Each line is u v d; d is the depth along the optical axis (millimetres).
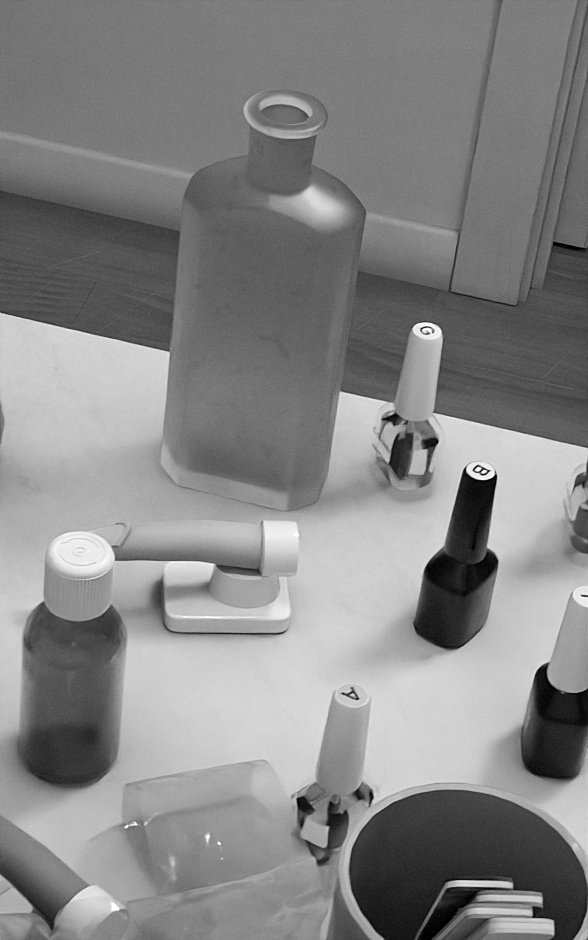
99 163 2458
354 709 809
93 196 2485
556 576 989
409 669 939
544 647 956
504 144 2325
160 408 1048
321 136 2383
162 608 948
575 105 2326
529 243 2402
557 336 2408
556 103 2285
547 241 2429
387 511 1010
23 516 986
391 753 904
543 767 898
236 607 943
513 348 2386
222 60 2357
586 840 880
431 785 763
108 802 871
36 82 2425
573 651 870
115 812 868
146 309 2376
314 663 936
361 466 1031
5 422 1031
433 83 2315
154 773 884
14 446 1019
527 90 2283
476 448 1049
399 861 781
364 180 2402
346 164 2396
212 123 2404
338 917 734
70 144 2462
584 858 746
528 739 897
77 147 2459
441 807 769
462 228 2396
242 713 912
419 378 983
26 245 2439
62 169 2474
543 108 2291
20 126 2463
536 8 2228
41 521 984
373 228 2425
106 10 2354
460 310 2426
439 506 1016
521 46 2256
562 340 2404
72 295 2381
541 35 2244
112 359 1072
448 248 2418
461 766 902
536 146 2318
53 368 1062
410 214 2414
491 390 2330
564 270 2499
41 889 789
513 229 2382
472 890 649
